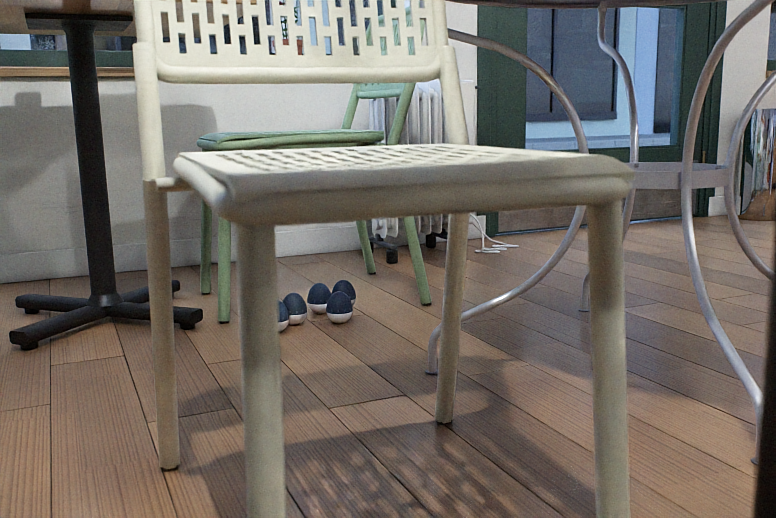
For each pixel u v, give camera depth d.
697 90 1.197
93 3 1.510
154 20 0.957
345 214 0.568
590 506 0.958
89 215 1.817
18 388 1.423
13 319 1.919
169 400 1.035
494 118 2.950
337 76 1.044
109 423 1.251
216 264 2.582
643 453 1.103
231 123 2.550
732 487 0.999
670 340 1.637
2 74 2.239
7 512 0.972
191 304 2.036
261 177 0.576
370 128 2.570
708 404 1.280
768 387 0.371
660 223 3.303
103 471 1.080
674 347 1.588
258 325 0.570
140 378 1.464
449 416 1.212
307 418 1.255
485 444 1.143
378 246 2.833
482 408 1.282
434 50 1.081
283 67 1.028
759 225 3.191
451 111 1.064
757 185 3.291
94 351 1.640
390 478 1.043
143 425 1.240
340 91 2.684
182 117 2.483
